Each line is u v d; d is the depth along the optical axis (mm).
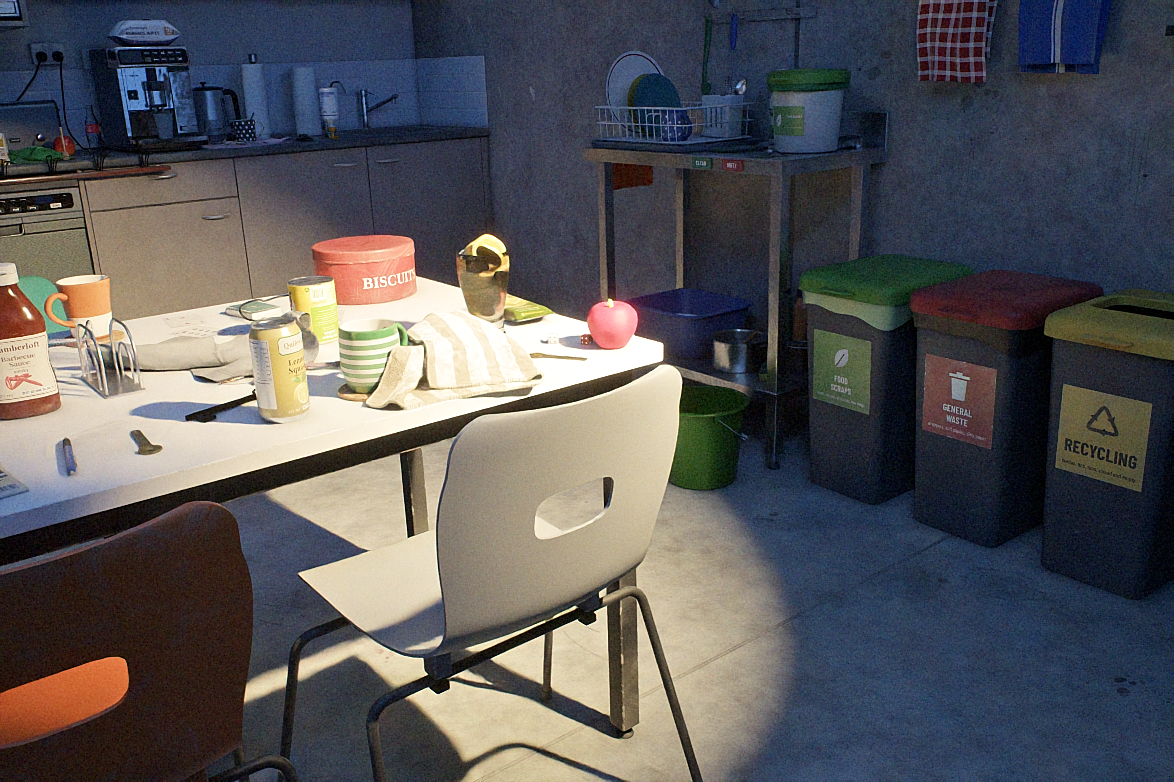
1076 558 2336
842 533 2619
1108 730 1834
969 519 2535
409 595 1496
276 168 4007
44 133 3813
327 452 1352
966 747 1803
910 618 2217
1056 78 2555
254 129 4115
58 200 3490
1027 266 2722
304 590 2427
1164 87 2366
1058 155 2593
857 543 2563
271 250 4068
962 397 2462
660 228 3813
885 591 2331
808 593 2334
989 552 2494
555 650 2144
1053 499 2344
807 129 2848
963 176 2809
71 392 1494
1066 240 2624
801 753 1802
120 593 904
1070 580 2351
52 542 1161
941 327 2451
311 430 1301
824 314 2733
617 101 3327
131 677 954
